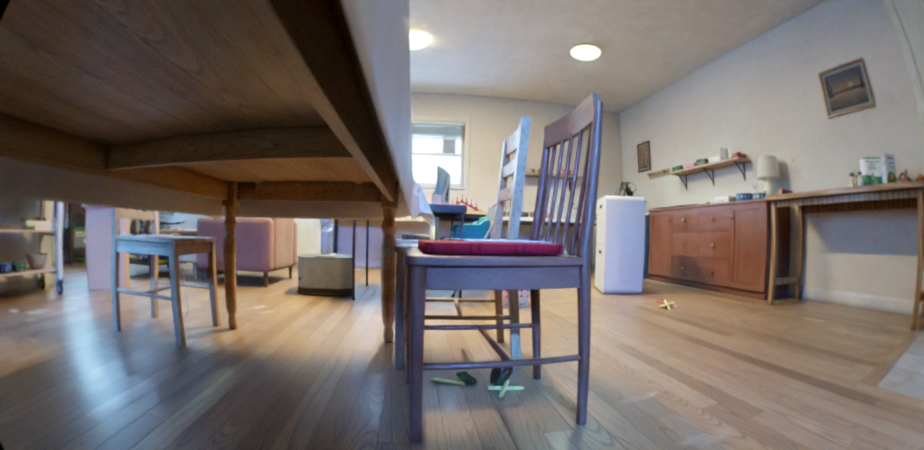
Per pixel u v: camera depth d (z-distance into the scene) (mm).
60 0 127
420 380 807
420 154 5464
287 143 756
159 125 605
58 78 257
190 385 869
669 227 3883
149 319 1419
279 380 1075
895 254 1238
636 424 844
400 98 364
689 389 1016
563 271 874
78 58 242
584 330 878
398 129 361
